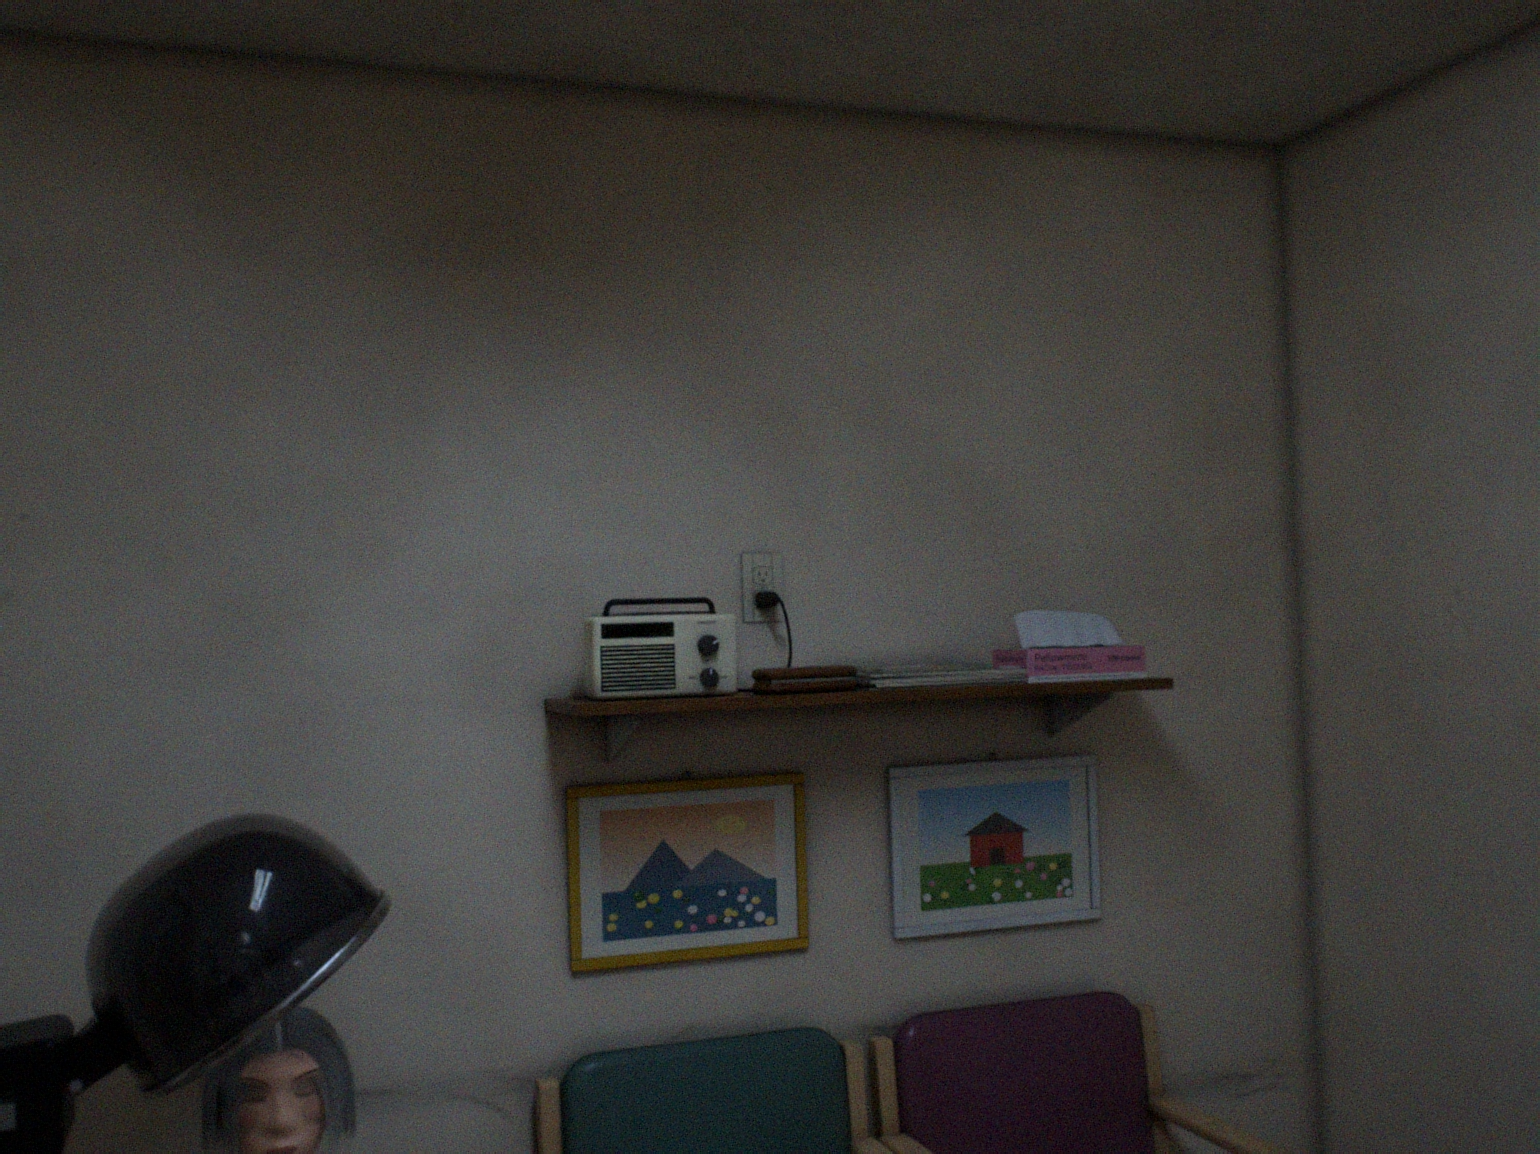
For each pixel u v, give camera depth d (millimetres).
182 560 2257
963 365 2691
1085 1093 2585
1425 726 2592
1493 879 2458
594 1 2158
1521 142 2379
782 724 2553
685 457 2517
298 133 2337
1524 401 2382
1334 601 2802
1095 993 2659
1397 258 2636
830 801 2575
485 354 2416
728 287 2554
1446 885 2554
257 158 2316
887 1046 2514
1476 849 2490
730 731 2523
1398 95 2627
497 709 2399
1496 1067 2458
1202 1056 2791
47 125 2222
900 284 2657
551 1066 2404
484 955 2377
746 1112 2398
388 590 2352
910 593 2639
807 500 2584
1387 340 2662
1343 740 2786
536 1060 2396
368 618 2341
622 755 2462
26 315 2202
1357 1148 2769
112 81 2253
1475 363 2474
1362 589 2732
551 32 2264
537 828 2412
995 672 2434
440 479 2385
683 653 2300
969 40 2343
